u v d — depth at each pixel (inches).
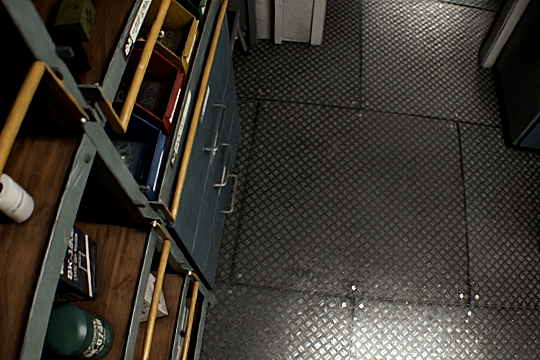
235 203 73.22
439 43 89.08
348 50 87.87
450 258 68.52
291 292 66.60
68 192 20.27
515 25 74.69
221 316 65.03
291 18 82.92
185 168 38.83
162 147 35.18
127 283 32.69
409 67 85.96
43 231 19.62
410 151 77.34
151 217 32.15
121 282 32.72
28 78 15.67
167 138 38.37
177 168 39.85
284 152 77.41
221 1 49.99
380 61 86.60
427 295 65.96
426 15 92.90
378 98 82.48
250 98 82.91
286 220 71.83
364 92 83.10
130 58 38.03
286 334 63.78
